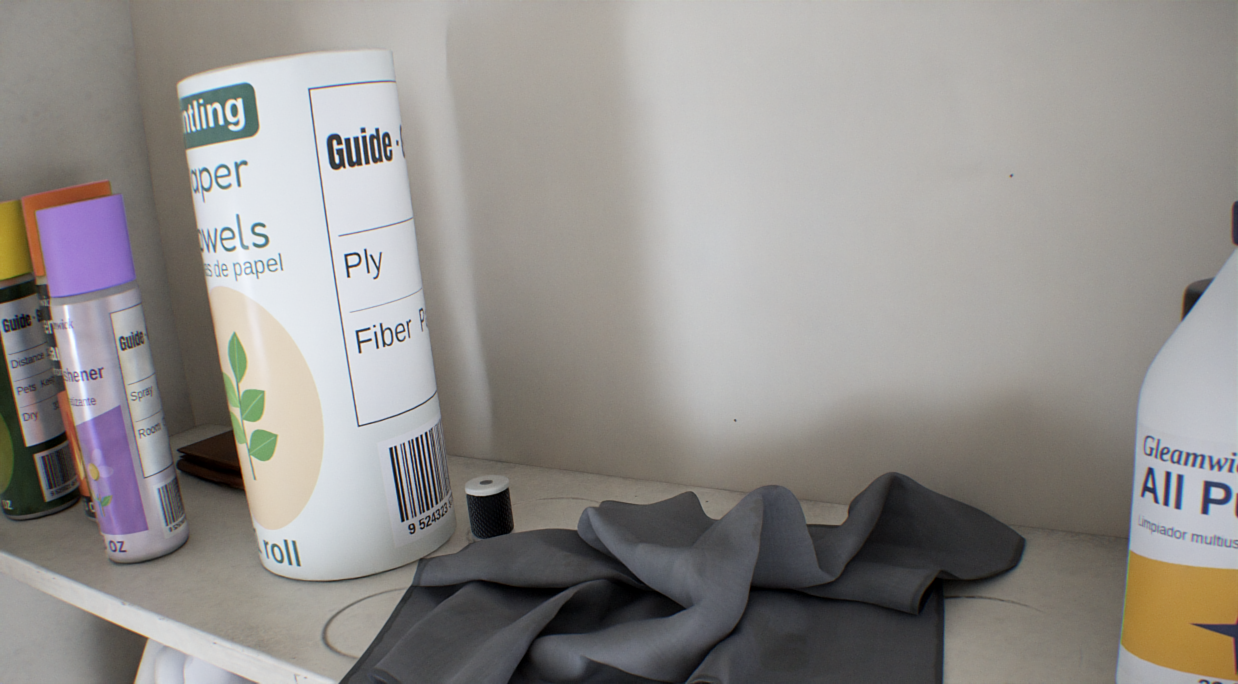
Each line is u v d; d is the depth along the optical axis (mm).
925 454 574
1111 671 402
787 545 476
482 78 667
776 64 553
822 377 596
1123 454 508
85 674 892
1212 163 440
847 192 554
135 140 888
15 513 738
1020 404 533
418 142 714
